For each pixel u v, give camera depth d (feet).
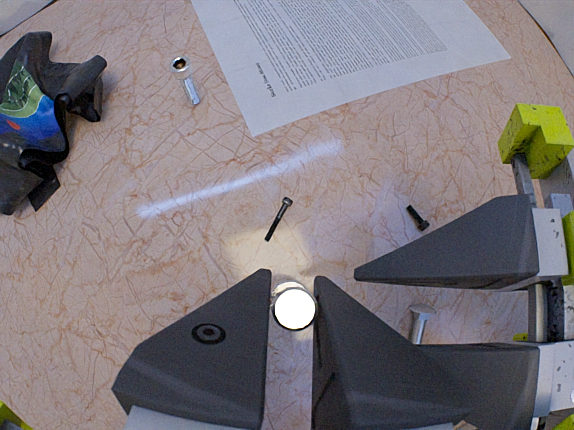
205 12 0.954
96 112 0.788
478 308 0.752
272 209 0.793
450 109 0.903
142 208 0.775
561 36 1.023
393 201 0.814
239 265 0.755
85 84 0.700
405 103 0.894
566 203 0.243
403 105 0.892
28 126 0.727
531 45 1.061
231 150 0.825
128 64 0.888
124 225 0.761
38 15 0.972
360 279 0.306
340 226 0.791
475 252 0.245
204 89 0.870
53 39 0.924
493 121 0.908
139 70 0.882
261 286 0.272
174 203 0.783
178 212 0.778
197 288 0.735
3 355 0.622
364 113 0.875
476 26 1.037
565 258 0.205
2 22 0.876
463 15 1.048
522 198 0.234
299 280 0.754
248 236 0.773
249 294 0.252
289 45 0.924
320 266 0.764
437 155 0.857
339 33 0.951
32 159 0.621
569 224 0.207
